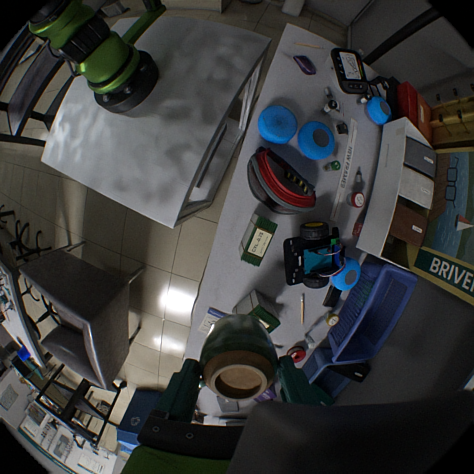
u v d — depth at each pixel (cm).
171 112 32.7
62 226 116.0
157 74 29.3
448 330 19.7
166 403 7.7
